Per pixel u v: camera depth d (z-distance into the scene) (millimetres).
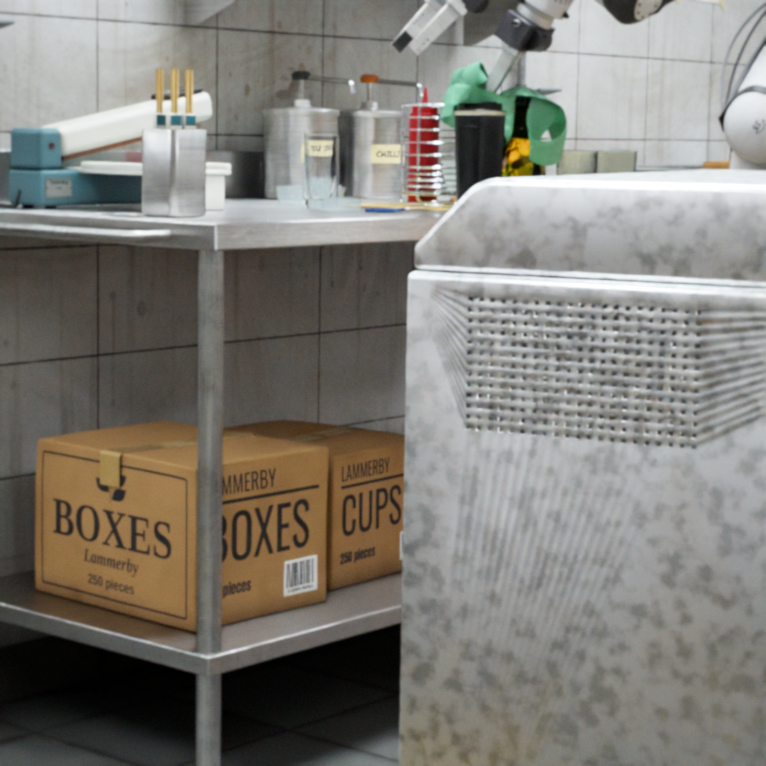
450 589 1930
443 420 1914
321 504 3214
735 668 1810
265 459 3110
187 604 3038
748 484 1786
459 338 1897
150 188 2946
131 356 3638
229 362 3837
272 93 3858
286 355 3960
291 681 3638
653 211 1813
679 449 1812
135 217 2915
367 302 4137
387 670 3723
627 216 1825
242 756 3202
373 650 3864
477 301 1885
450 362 1904
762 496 1782
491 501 1901
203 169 2958
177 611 3055
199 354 2866
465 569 1921
